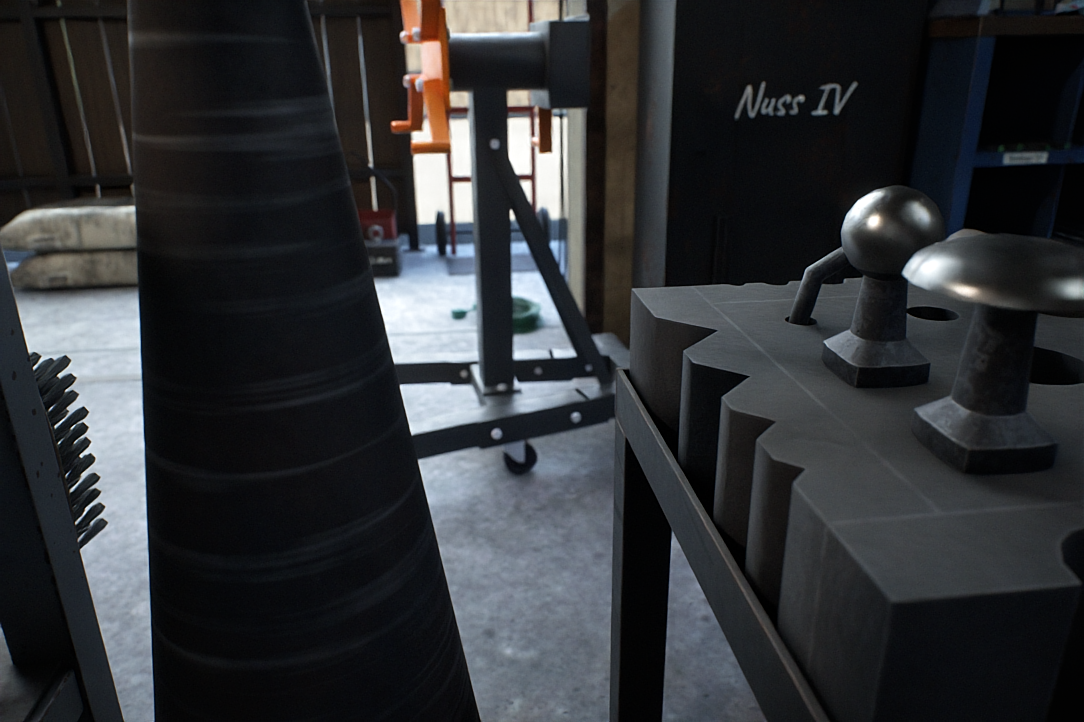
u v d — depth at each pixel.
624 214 2.185
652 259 1.958
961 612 0.254
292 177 0.342
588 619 1.233
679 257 1.850
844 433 0.359
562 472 1.667
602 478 1.642
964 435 0.323
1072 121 1.716
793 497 0.319
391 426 0.403
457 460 1.723
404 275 3.180
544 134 1.706
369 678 0.400
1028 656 0.264
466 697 0.479
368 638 0.397
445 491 1.601
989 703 0.270
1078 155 1.712
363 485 0.385
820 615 0.300
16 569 0.562
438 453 1.548
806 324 0.506
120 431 1.878
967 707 0.269
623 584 0.638
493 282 1.649
